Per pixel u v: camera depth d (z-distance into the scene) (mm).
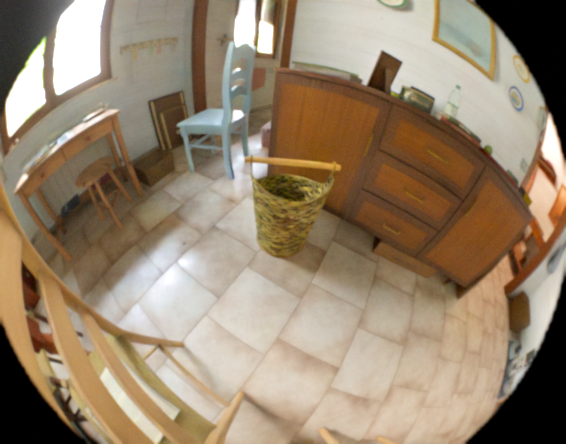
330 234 1138
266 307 800
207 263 924
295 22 719
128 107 1116
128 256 865
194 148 1777
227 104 979
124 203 1149
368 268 983
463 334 600
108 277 742
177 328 667
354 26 586
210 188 1337
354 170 805
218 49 1523
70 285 605
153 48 910
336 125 717
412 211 739
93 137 646
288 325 748
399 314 779
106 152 1068
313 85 648
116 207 1111
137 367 231
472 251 589
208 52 1452
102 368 183
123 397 151
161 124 1490
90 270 730
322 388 540
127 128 1229
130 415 122
